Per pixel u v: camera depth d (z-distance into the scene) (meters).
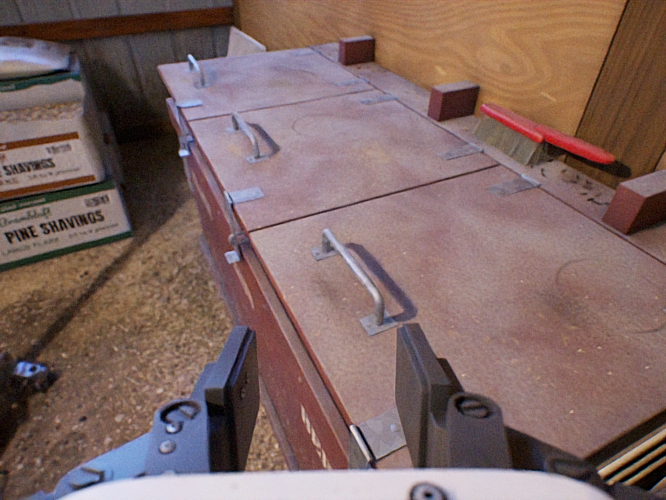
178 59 2.519
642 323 0.485
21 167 1.518
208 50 2.543
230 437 0.112
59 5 2.135
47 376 1.307
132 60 2.406
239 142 0.845
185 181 2.264
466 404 0.104
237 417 0.113
